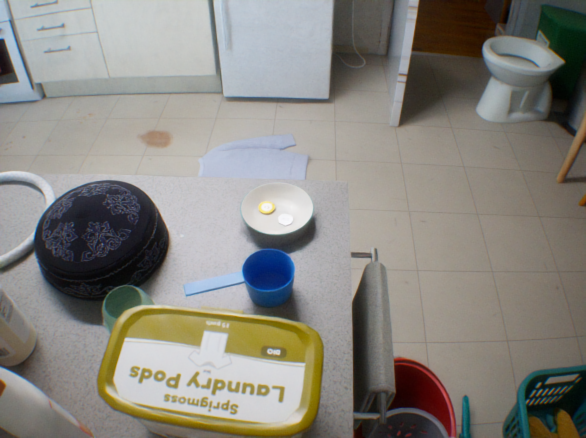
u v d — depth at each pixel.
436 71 2.652
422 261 1.707
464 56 2.797
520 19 2.473
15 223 0.641
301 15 2.008
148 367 0.376
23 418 0.310
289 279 0.567
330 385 0.482
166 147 2.165
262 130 2.244
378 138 2.201
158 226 0.587
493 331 1.495
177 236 0.625
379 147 2.155
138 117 2.338
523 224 1.826
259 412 0.351
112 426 0.444
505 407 1.302
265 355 0.386
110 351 0.383
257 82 2.298
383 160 2.093
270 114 2.334
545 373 1.124
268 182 0.695
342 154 2.120
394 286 1.634
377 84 2.533
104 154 2.140
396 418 1.059
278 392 0.363
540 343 1.450
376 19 2.605
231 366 0.378
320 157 2.106
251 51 2.164
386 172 2.038
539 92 2.223
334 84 2.528
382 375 0.579
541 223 1.829
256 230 0.603
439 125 2.280
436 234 1.795
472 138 2.213
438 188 1.970
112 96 2.488
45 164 2.102
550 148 2.176
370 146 2.160
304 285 0.571
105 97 2.484
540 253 1.720
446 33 3.031
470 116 2.341
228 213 0.653
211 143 2.180
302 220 0.627
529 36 2.561
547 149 2.170
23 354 0.483
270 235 0.602
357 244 1.765
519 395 1.089
